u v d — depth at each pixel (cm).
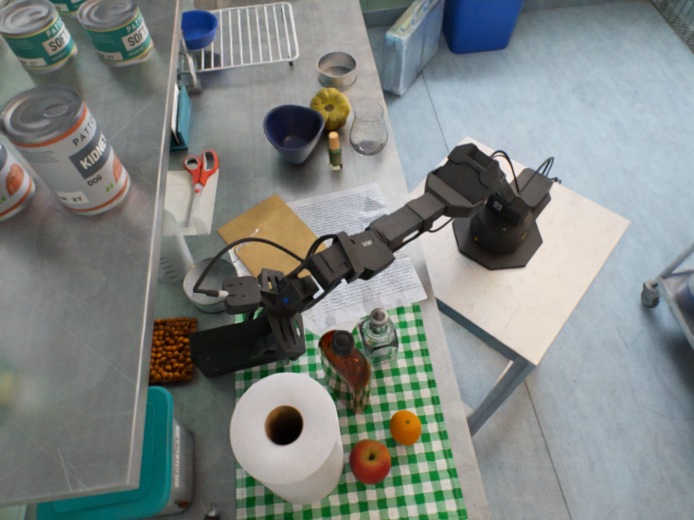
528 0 284.3
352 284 90.9
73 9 70.1
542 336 104.1
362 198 102.1
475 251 115.0
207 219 100.4
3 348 43.3
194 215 101.1
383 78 247.1
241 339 75.0
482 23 254.1
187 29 130.5
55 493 36.8
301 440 54.4
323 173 106.3
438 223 120.8
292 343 70.3
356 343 84.8
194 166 108.6
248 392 57.4
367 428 77.1
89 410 40.1
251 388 57.7
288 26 136.0
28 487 37.1
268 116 106.0
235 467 74.7
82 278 46.9
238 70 126.3
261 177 106.2
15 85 63.0
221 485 73.4
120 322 44.3
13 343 43.5
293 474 52.5
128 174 53.9
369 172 106.1
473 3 243.4
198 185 104.4
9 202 50.3
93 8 62.4
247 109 118.1
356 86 121.5
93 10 62.1
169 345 84.2
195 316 88.7
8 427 39.5
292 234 97.0
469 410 152.6
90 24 59.8
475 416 144.5
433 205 77.8
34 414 40.0
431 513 70.4
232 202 102.7
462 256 115.4
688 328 162.3
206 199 103.3
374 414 78.2
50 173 45.6
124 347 43.0
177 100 114.1
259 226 98.3
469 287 110.9
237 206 102.1
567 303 108.1
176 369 81.1
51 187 47.9
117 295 45.8
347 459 74.7
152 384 82.1
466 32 257.7
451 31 262.2
